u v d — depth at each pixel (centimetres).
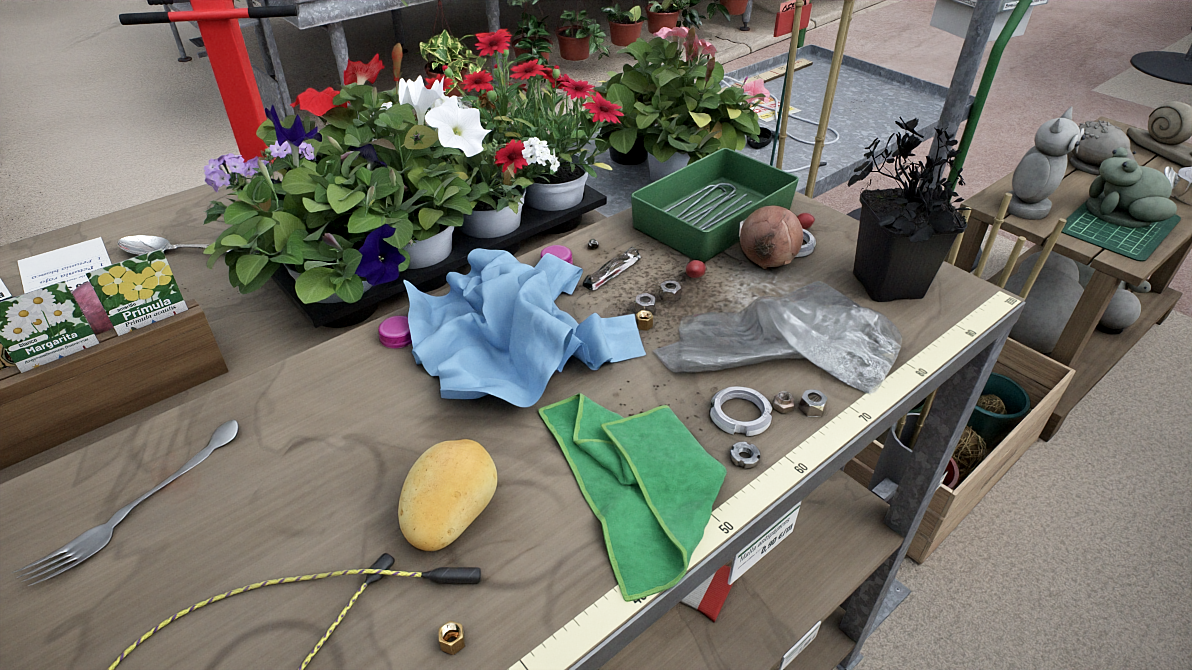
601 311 85.1
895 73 189.7
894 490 120.3
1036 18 443.4
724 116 141.2
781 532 68.9
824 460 68.1
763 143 160.5
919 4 464.6
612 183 149.8
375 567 58.3
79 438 78.1
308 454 68.6
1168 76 368.0
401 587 58.1
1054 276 184.0
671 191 101.7
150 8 456.9
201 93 353.9
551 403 73.7
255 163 99.4
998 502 169.9
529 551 60.6
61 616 56.2
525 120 103.5
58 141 313.8
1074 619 147.9
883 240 81.6
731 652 99.4
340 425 71.4
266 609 56.7
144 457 68.3
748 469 67.3
